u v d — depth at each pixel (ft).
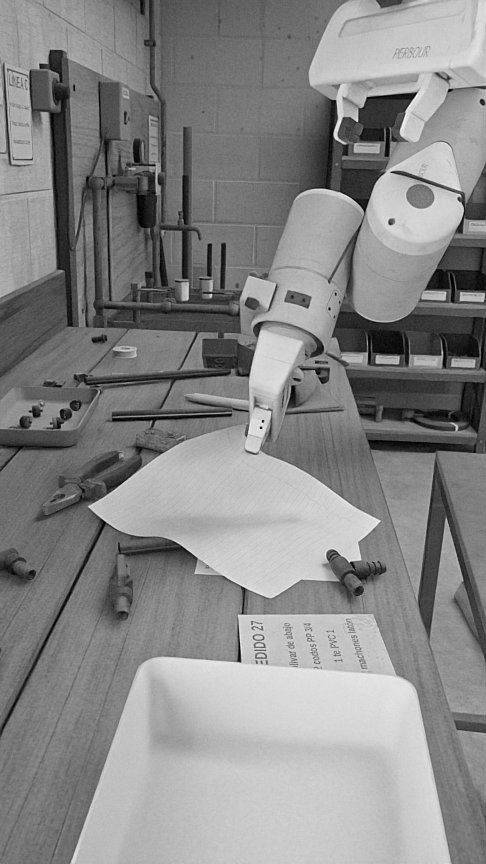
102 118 6.923
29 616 2.355
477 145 2.792
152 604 2.440
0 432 3.663
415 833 1.546
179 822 1.631
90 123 6.631
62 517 3.003
